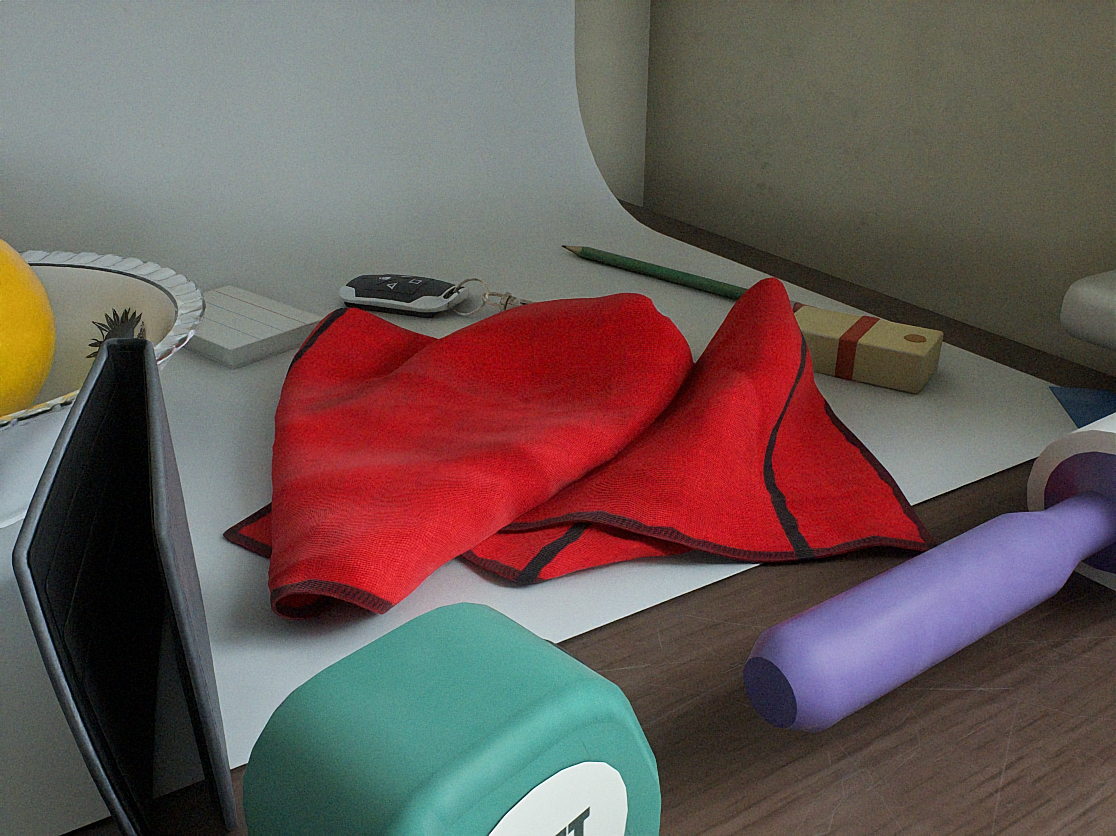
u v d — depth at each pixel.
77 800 0.210
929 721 0.233
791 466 0.341
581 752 0.150
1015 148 0.480
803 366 0.353
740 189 0.657
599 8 0.675
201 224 0.541
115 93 0.524
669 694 0.242
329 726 0.142
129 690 0.211
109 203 0.525
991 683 0.245
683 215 0.716
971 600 0.227
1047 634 0.262
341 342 0.393
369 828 0.130
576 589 0.279
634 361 0.354
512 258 0.570
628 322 0.358
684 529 0.290
